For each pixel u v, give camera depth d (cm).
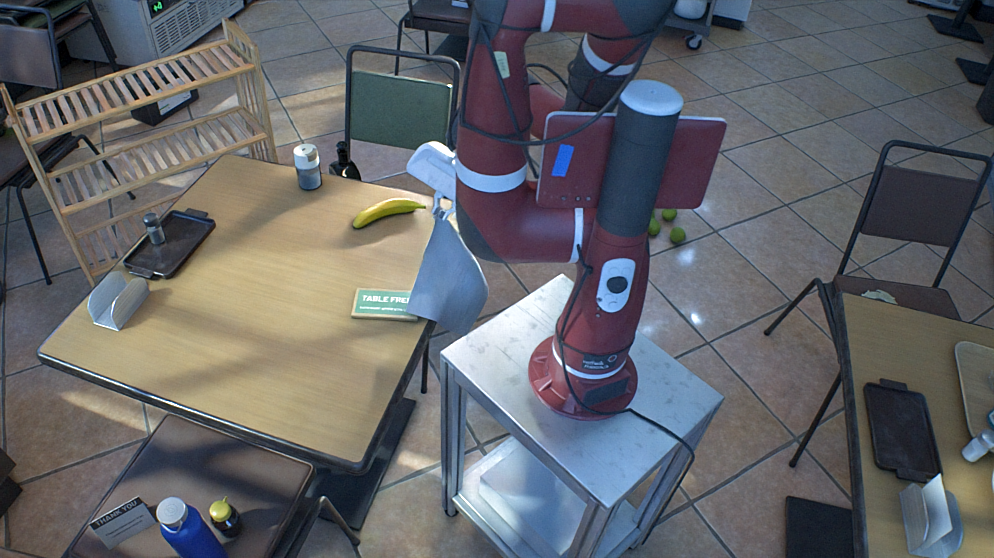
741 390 212.5
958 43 455.7
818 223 279.0
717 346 225.7
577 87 97.0
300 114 319.1
